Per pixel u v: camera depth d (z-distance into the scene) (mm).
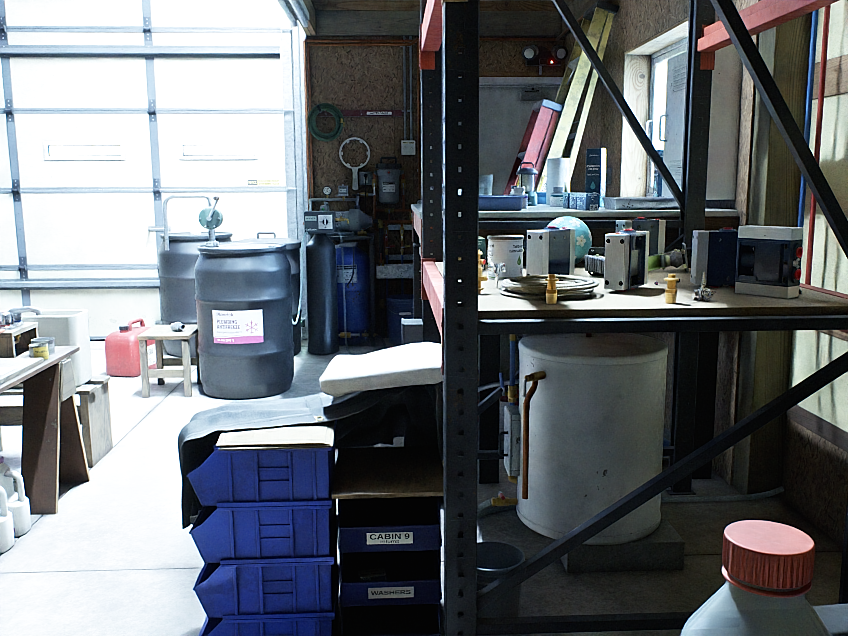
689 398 3345
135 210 6612
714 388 3508
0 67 6386
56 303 6706
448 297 1894
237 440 2048
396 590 2192
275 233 6078
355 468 2306
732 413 3455
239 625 2161
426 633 2204
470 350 1917
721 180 3383
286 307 4999
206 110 6524
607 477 2654
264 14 6413
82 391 3694
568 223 2940
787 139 1906
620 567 2727
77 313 3859
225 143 6550
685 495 3389
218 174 6596
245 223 6671
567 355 2623
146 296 6731
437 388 2234
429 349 2256
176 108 6494
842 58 2855
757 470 3334
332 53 6539
